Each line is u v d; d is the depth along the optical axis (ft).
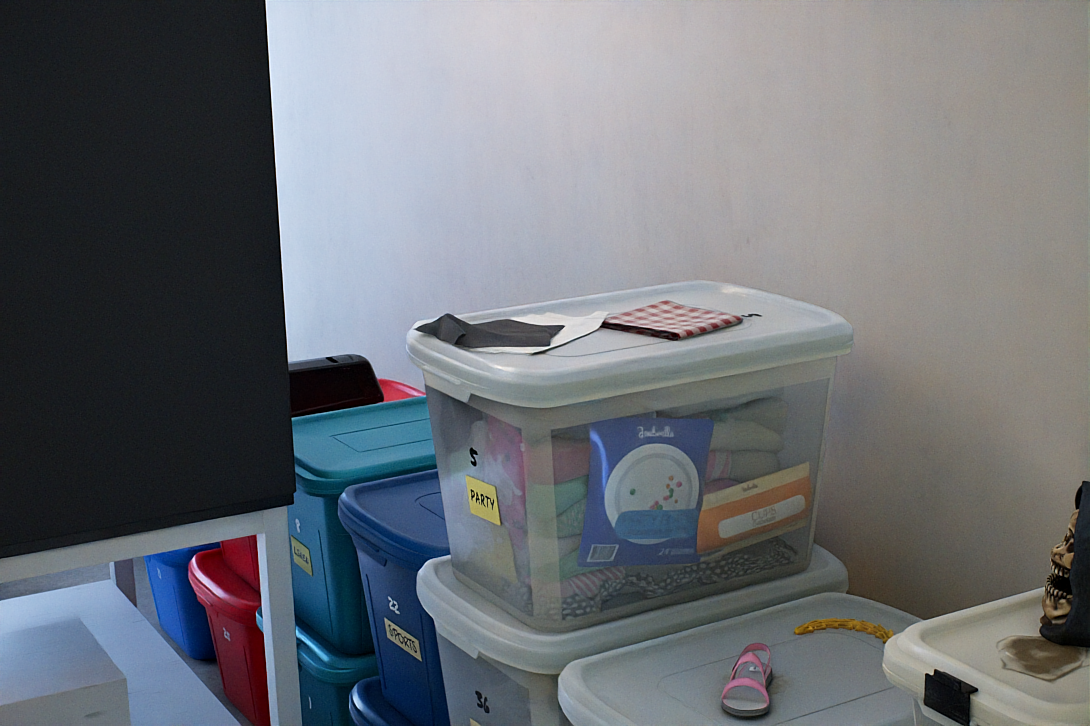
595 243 11.942
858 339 9.678
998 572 8.973
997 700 6.247
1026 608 7.043
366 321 15.483
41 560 10.025
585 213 11.998
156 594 15.129
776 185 10.116
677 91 10.840
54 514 9.954
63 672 11.149
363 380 13.455
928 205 9.034
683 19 10.673
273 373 10.422
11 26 9.312
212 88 9.903
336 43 15.186
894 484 9.589
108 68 9.602
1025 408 8.639
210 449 10.327
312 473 11.126
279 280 10.324
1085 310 8.205
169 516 10.308
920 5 8.867
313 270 16.379
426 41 13.695
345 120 15.254
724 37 10.340
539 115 12.346
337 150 15.497
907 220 9.190
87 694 10.953
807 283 9.999
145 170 9.814
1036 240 8.412
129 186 9.788
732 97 10.358
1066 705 6.099
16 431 9.757
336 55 15.223
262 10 9.950
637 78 11.204
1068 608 6.701
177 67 9.784
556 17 11.955
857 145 9.448
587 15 11.610
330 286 16.079
